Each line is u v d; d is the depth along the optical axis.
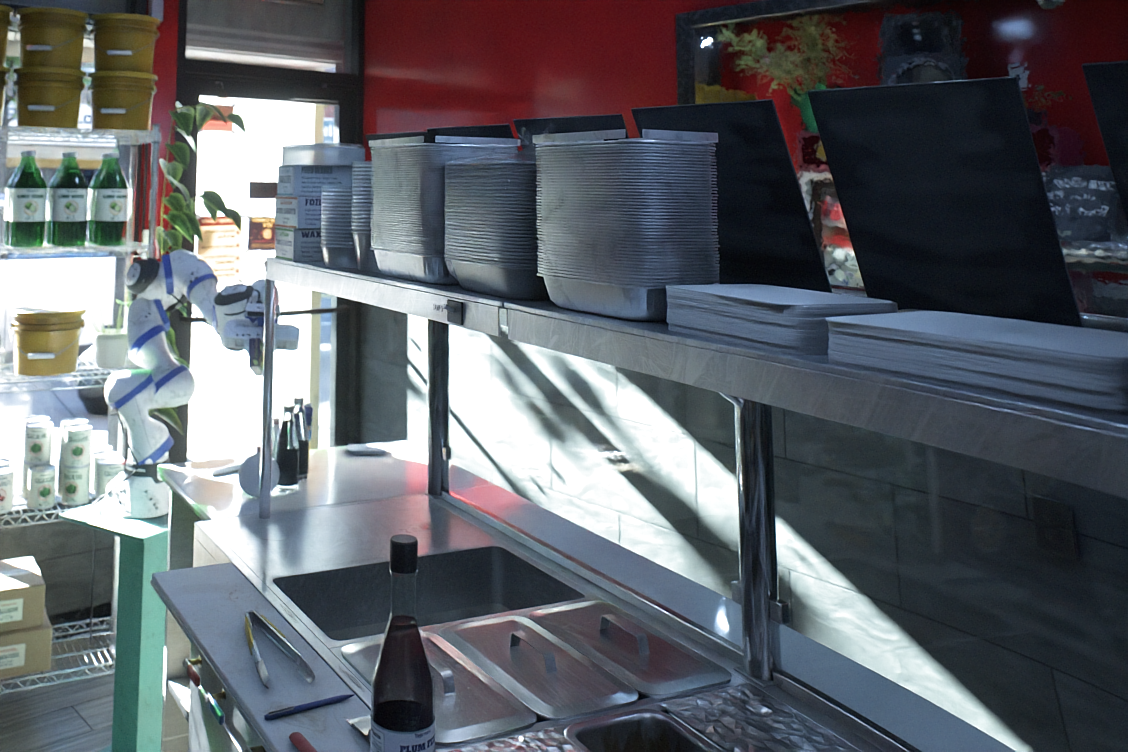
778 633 1.593
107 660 3.672
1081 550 2.446
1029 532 2.522
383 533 2.225
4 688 3.466
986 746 1.463
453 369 4.202
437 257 1.707
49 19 3.446
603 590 1.929
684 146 1.295
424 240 1.710
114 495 2.937
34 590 3.269
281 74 4.586
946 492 2.667
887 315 1.030
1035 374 0.827
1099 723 2.437
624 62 3.595
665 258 1.273
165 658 2.643
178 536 2.677
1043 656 2.502
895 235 1.271
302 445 2.605
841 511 2.880
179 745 2.633
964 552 2.628
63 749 3.100
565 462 3.692
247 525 2.267
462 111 4.262
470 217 1.585
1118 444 0.761
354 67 4.855
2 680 3.521
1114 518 2.402
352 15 4.899
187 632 1.754
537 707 1.478
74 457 3.344
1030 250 1.164
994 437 0.835
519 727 1.424
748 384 1.064
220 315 2.855
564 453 3.698
